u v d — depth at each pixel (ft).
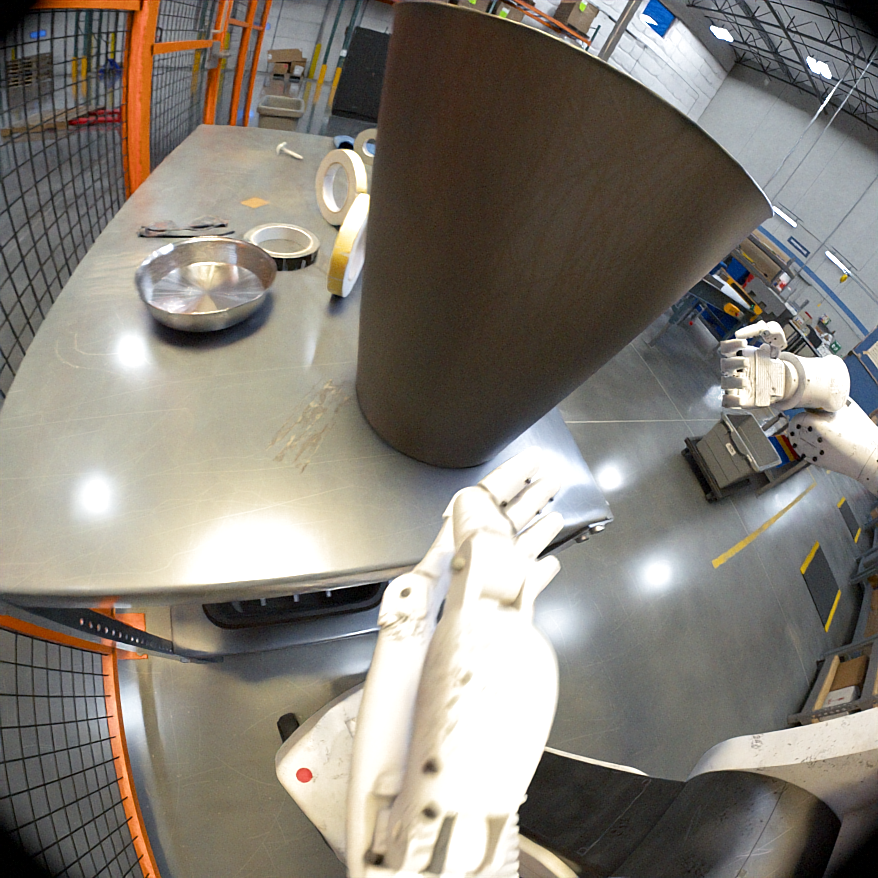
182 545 0.701
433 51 0.374
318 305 1.319
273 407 0.999
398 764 0.217
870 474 0.966
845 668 4.275
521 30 0.301
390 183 0.576
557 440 1.348
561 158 0.415
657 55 29.393
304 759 1.623
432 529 0.962
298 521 0.844
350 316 1.343
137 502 0.705
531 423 0.985
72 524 0.603
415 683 0.272
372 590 2.521
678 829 0.450
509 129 0.408
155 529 0.692
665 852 0.404
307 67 26.314
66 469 0.657
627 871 0.412
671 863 0.365
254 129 2.502
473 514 0.278
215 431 0.889
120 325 0.943
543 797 0.842
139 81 1.739
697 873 0.310
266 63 24.523
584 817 0.676
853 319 26.200
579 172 0.424
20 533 0.524
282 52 22.588
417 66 0.406
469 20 0.316
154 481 0.750
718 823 0.400
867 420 1.032
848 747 0.316
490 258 0.566
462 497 0.326
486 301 0.630
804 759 0.385
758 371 1.168
